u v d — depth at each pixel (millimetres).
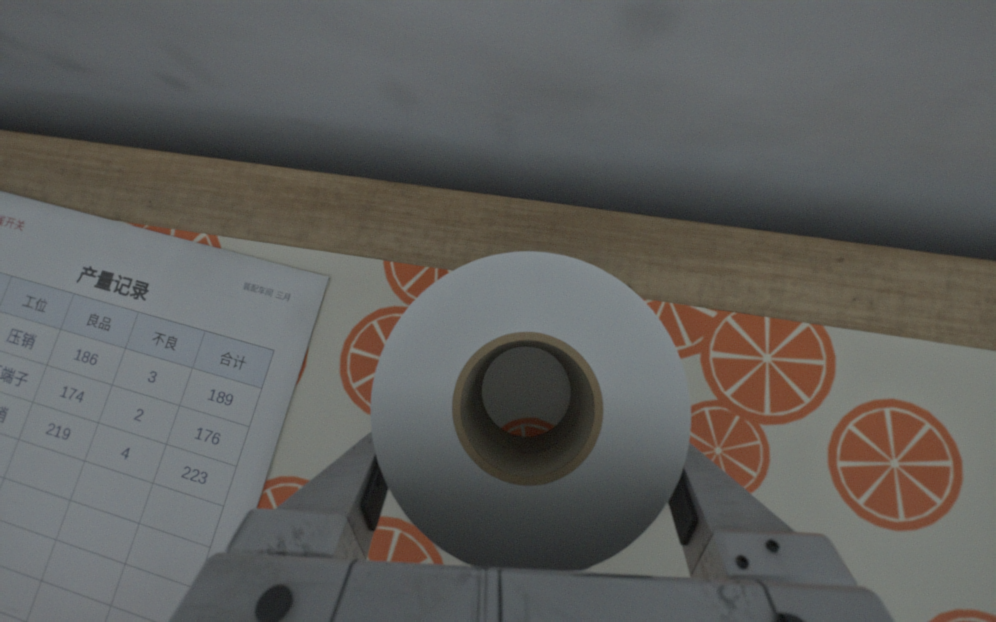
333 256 195
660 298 184
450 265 192
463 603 74
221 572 79
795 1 108
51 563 184
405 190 198
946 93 130
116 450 188
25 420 193
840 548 166
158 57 180
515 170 233
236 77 186
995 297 175
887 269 179
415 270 191
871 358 174
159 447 187
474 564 115
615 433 117
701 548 105
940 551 164
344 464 121
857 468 169
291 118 215
